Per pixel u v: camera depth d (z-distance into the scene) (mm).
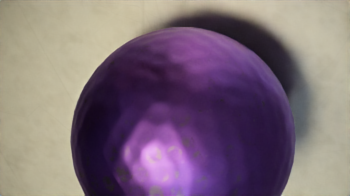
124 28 206
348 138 204
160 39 180
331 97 200
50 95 223
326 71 197
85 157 178
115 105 173
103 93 176
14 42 217
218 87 172
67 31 211
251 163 172
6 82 225
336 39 192
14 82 224
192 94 170
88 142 177
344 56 193
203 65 174
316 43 194
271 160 175
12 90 226
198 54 175
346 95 198
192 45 177
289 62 198
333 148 207
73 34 211
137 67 175
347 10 187
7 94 227
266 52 198
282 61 198
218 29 199
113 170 173
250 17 195
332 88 199
